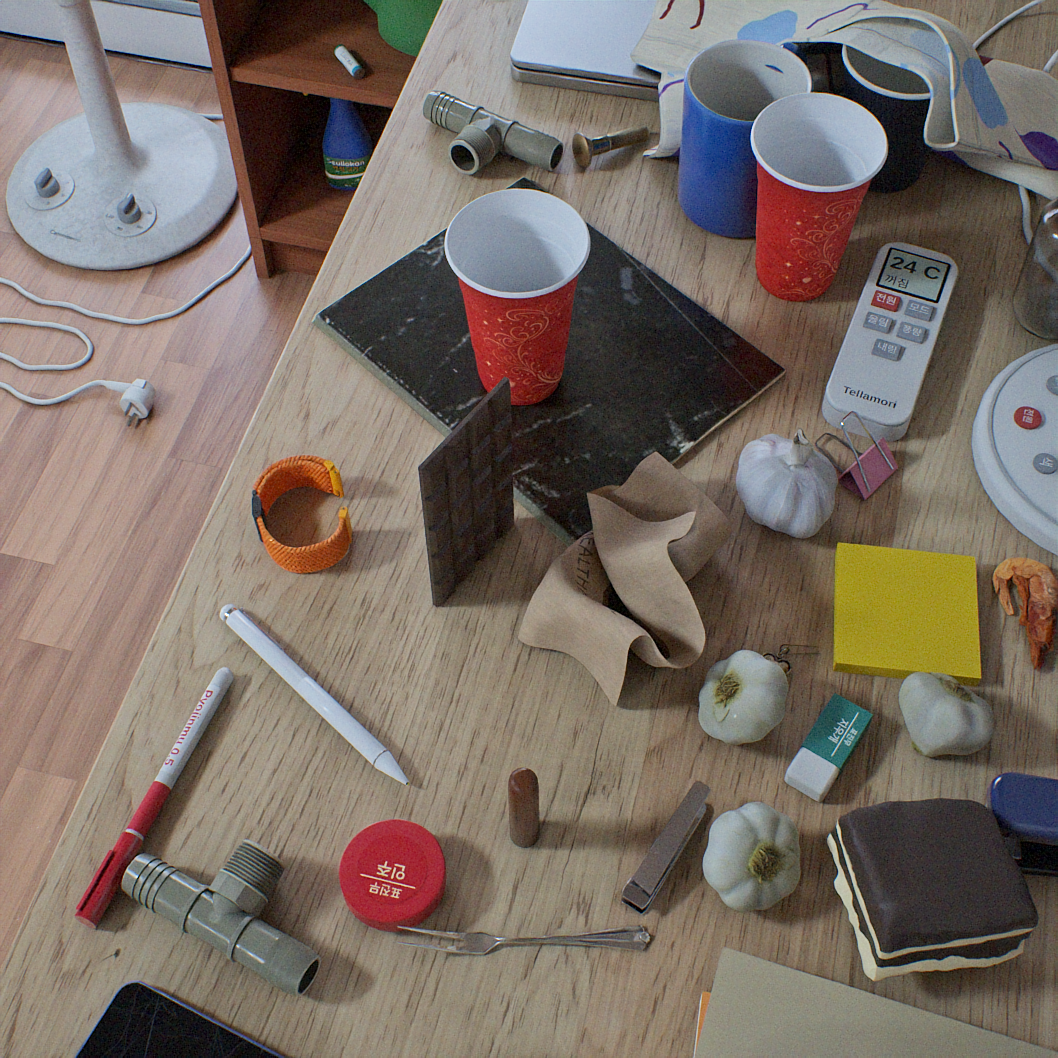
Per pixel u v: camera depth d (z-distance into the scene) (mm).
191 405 1860
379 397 915
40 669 1649
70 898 736
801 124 917
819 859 748
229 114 1769
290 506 869
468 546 820
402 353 929
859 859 693
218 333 1927
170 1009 696
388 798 766
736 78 978
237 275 1985
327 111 2036
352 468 885
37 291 1967
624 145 1034
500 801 765
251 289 1971
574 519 858
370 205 1009
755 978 694
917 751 776
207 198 2022
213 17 1662
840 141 920
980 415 889
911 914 673
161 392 1871
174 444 1825
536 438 892
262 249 1938
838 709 781
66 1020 702
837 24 1006
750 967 697
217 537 857
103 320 1939
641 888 730
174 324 1935
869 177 867
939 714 750
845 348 915
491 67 1090
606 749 782
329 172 1929
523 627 808
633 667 810
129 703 796
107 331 1928
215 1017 703
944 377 925
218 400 1864
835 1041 678
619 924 729
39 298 1953
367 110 2037
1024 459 867
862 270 977
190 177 2035
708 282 970
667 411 904
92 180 2019
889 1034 680
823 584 840
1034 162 977
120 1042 688
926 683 763
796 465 831
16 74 2213
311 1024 701
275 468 855
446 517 779
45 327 1932
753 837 713
